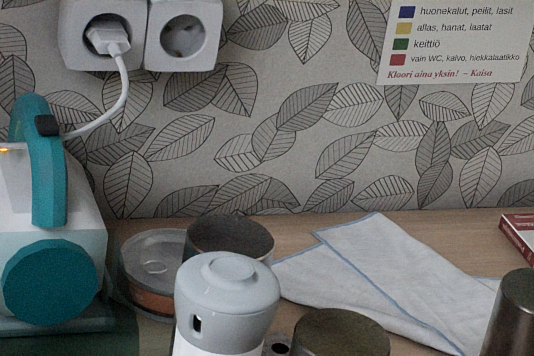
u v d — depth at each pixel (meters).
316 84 1.203
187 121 1.180
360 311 1.113
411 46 1.213
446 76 1.242
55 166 0.971
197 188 1.220
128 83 1.029
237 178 1.228
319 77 1.200
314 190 1.263
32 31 1.091
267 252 0.943
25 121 1.011
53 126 0.981
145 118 1.165
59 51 1.108
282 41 1.169
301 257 1.195
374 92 1.227
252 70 1.175
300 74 1.192
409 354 1.091
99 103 1.144
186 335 0.850
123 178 1.189
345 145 1.247
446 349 1.095
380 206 1.297
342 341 0.861
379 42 1.201
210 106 1.180
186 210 1.228
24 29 1.088
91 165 1.172
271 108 1.201
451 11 1.207
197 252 0.934
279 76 1.187
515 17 1.232
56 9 1.088
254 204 1.249
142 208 1.212
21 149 1.065
